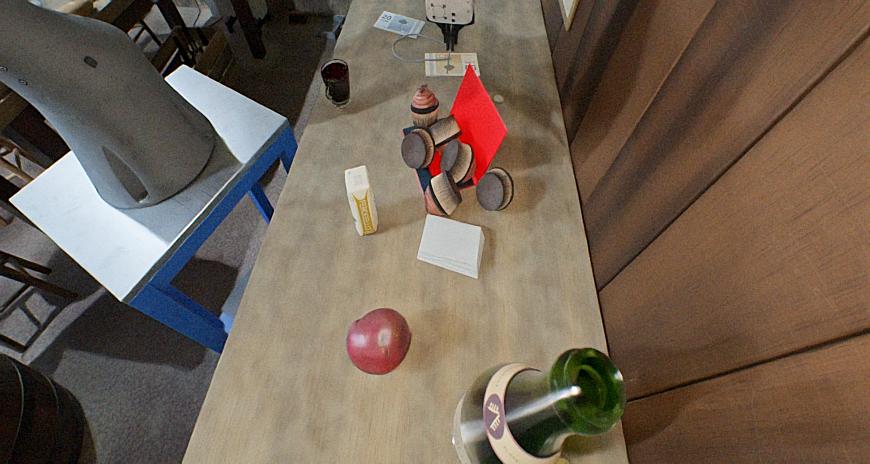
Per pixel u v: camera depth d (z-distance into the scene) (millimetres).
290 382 417
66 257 1532
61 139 1114
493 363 432
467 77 590
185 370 1295
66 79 436
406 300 473
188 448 381
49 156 1084
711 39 306
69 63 432
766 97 249
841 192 198
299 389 413
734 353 262
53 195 593
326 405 405
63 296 1391
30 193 595
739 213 266
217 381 417
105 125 493
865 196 186
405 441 387
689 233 319
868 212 185
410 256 508
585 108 575
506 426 209
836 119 203
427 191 514
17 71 405
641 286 387
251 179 666
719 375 281
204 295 1448
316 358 432
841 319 194
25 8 392
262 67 2265
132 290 511
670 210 346
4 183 1361
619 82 468
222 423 394
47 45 411
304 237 522
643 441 363
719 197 287
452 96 697
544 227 537
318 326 453
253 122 693
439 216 545
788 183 230
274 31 2488
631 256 410
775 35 245
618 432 394
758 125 254
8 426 919
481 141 561
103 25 489
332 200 559
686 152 329
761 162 251
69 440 1111
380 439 388
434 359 433
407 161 559
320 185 574
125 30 1332
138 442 1174
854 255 190
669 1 371
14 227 1609
